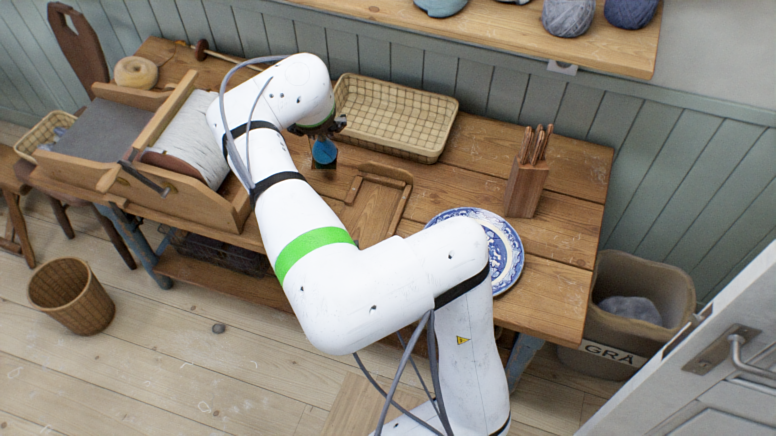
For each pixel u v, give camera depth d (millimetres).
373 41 1609
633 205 1794
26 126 2665
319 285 791
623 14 1167
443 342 954
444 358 986
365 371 1072
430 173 1569
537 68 1492
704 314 1055
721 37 1282
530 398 2001
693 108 1438
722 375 1162
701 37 1297
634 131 1564
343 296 780
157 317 2167
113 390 2020
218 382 2034
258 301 1997
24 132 2661
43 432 1946
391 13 1231
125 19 1873
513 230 1437
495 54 1499
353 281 789
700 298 2062
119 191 1484
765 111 1385
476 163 1587
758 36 1255
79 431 1947
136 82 1698
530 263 1418
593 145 1621
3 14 2064
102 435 1939
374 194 1522
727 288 990
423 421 1052
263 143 964
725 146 1509
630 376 1977
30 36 2116
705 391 1240
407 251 815
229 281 2039
